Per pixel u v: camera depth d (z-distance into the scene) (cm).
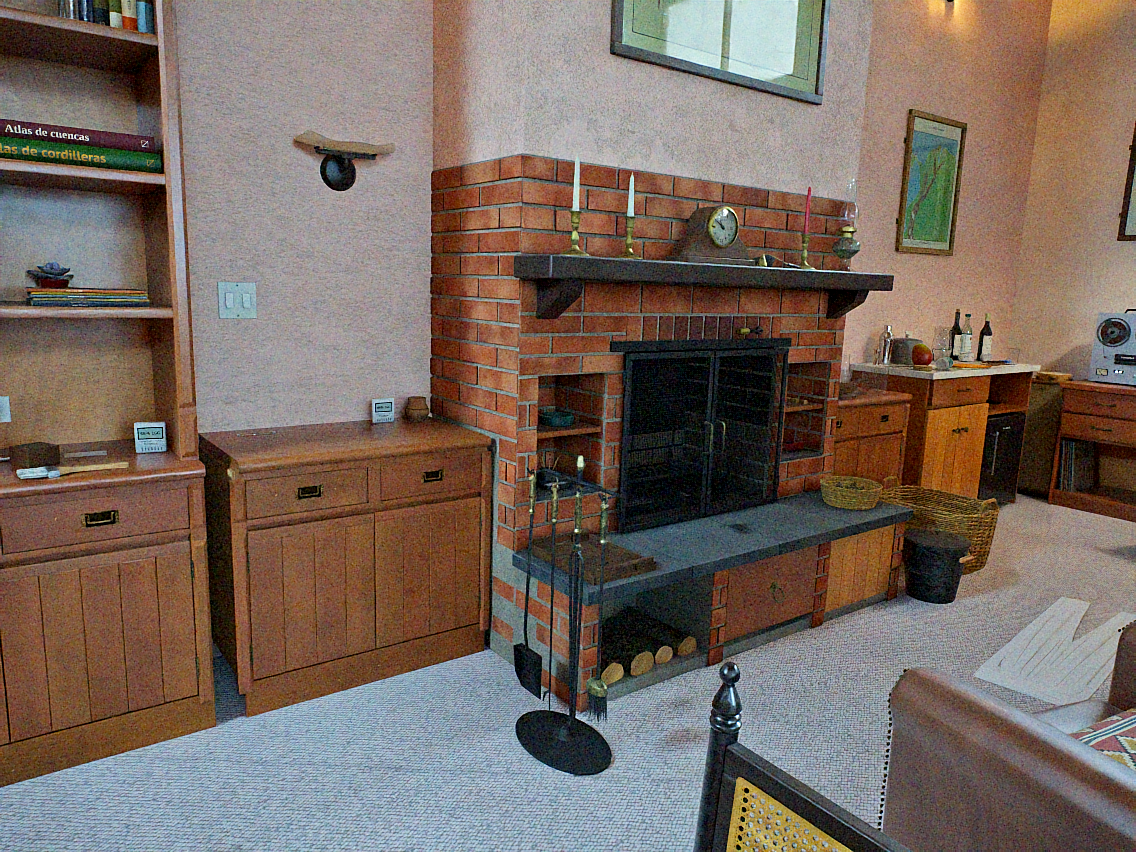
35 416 228.5
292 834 186.0
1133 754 134.9
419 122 283.2
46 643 200.2
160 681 218.0
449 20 270.9
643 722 238.7
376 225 279.9
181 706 222.4
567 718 236.8
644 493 290.9
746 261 285.1
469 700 248.0
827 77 319.3
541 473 280.5
